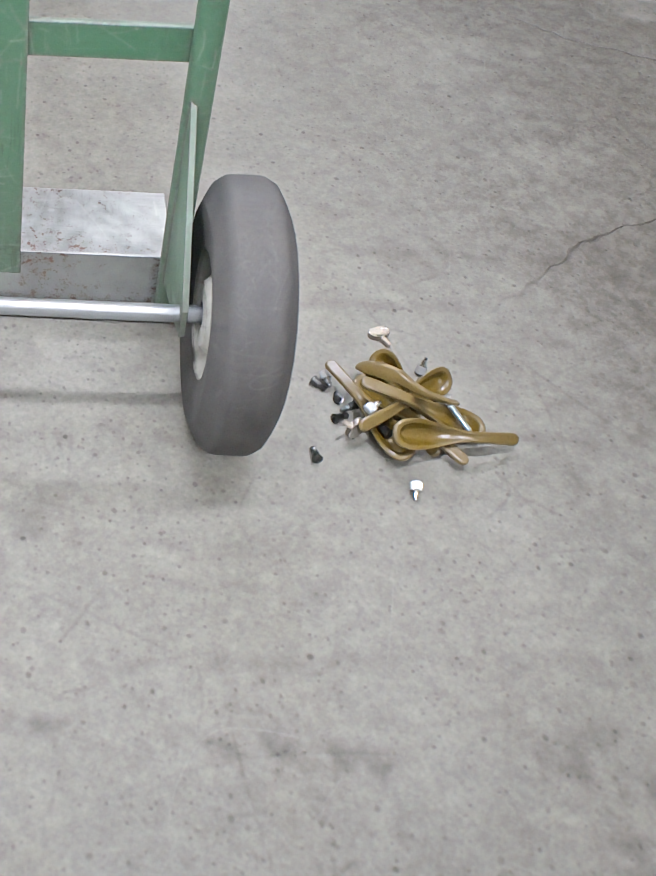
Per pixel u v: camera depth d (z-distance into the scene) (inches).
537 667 37.53
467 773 34.89
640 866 33.08
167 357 47.10
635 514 42.13
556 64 64.53
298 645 37.82
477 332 48.75
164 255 46.04
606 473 43.47
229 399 37.51
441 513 41.87
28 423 44.31
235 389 37.28
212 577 39.59
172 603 38.80
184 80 62.09
